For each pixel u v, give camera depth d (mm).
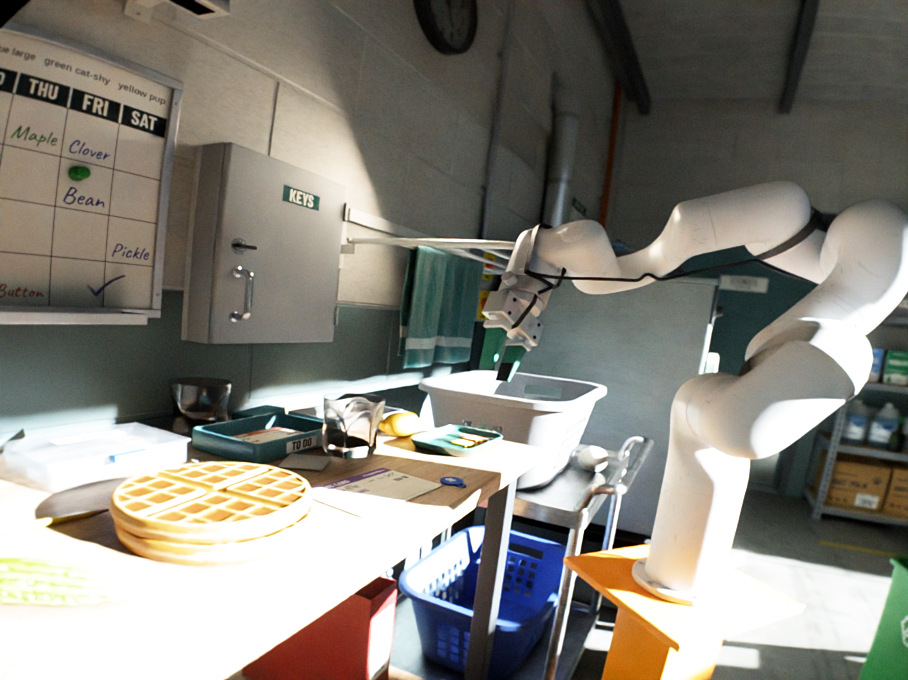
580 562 696
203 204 770
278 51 864
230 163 746
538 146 2086
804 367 499
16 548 375
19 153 536
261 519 424
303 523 464
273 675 923
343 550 455
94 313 608
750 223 644
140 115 662
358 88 1077
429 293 1218
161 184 714
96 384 697
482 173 1675
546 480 1145
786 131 3150
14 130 523
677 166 3444
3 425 589
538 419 1051
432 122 1358
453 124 1457
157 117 686
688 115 3380
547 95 2083
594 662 1490
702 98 3320
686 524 607
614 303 1662
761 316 3410
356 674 842
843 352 488
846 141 3010
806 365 498
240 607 349
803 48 2318
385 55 1129
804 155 3121
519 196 1992
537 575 1534
